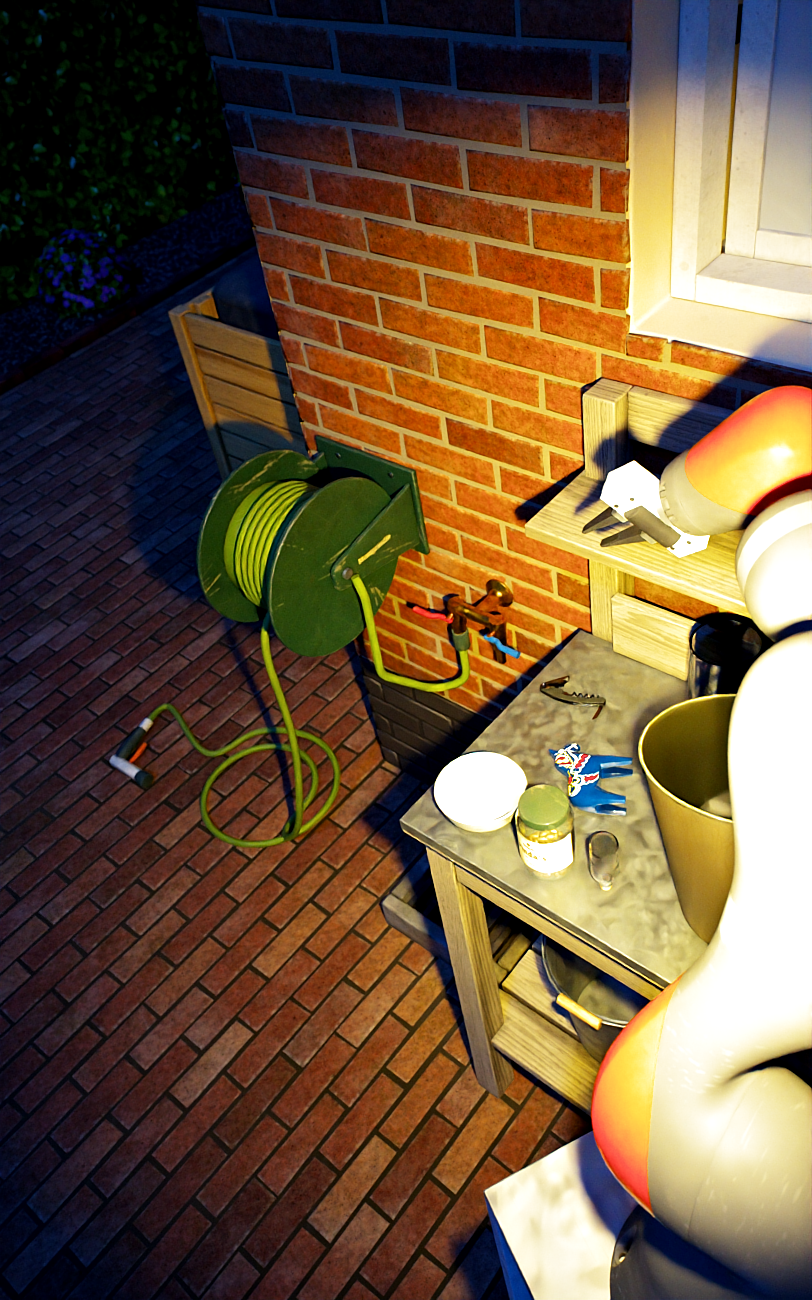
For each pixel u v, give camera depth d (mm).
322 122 1735
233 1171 2251
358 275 1879
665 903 1540
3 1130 2395
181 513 3956
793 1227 924
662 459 1682
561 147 1479
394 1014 2435
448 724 2607
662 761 1426
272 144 1831
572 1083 2041
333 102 1694
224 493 2044
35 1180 2308
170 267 5398
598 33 1360
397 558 2198
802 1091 985
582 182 1490
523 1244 1332
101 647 3485
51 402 4673
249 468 2069
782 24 1416
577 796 1654
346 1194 2185
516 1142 2203
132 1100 2392
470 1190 2156
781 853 871
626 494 1297
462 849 1655
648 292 1595
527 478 1905
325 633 2111
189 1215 2208
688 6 1392
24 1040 2536
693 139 1483
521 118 1498
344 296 1936
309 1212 2175
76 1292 2146
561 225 1550
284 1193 2207
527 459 1876
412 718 2711
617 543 1414
